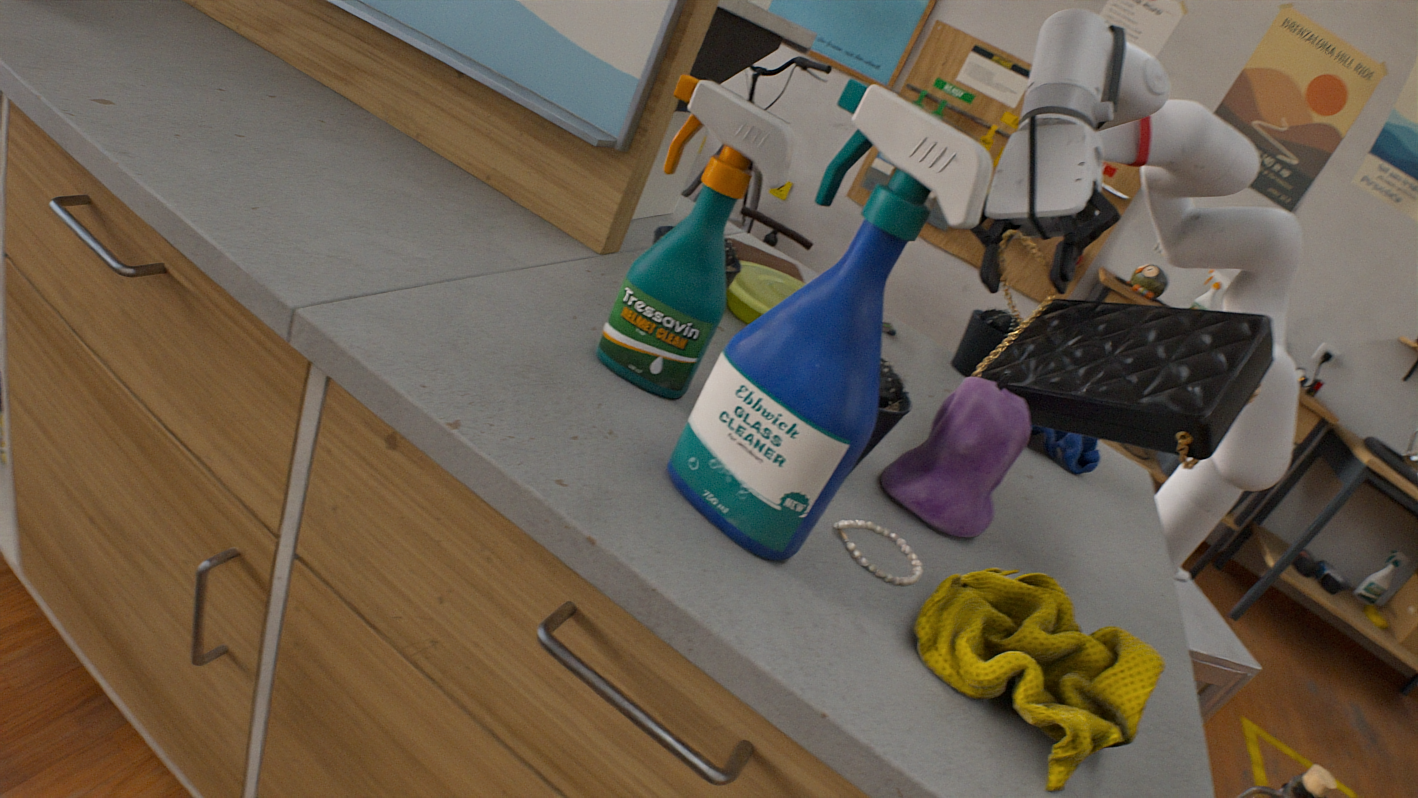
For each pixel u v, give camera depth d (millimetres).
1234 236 931
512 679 536
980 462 572
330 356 489
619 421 541
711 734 463
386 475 542
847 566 504
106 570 838
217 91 775
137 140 604
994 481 591
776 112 3827
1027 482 766
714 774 422
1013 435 560
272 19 956
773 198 3949
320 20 916
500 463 446
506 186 848
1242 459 955
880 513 584
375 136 848
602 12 728
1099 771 425
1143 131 857
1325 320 2950
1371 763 2389
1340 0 2617
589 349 617
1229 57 2878
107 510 792
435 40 828
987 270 728
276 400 582
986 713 432
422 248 650
